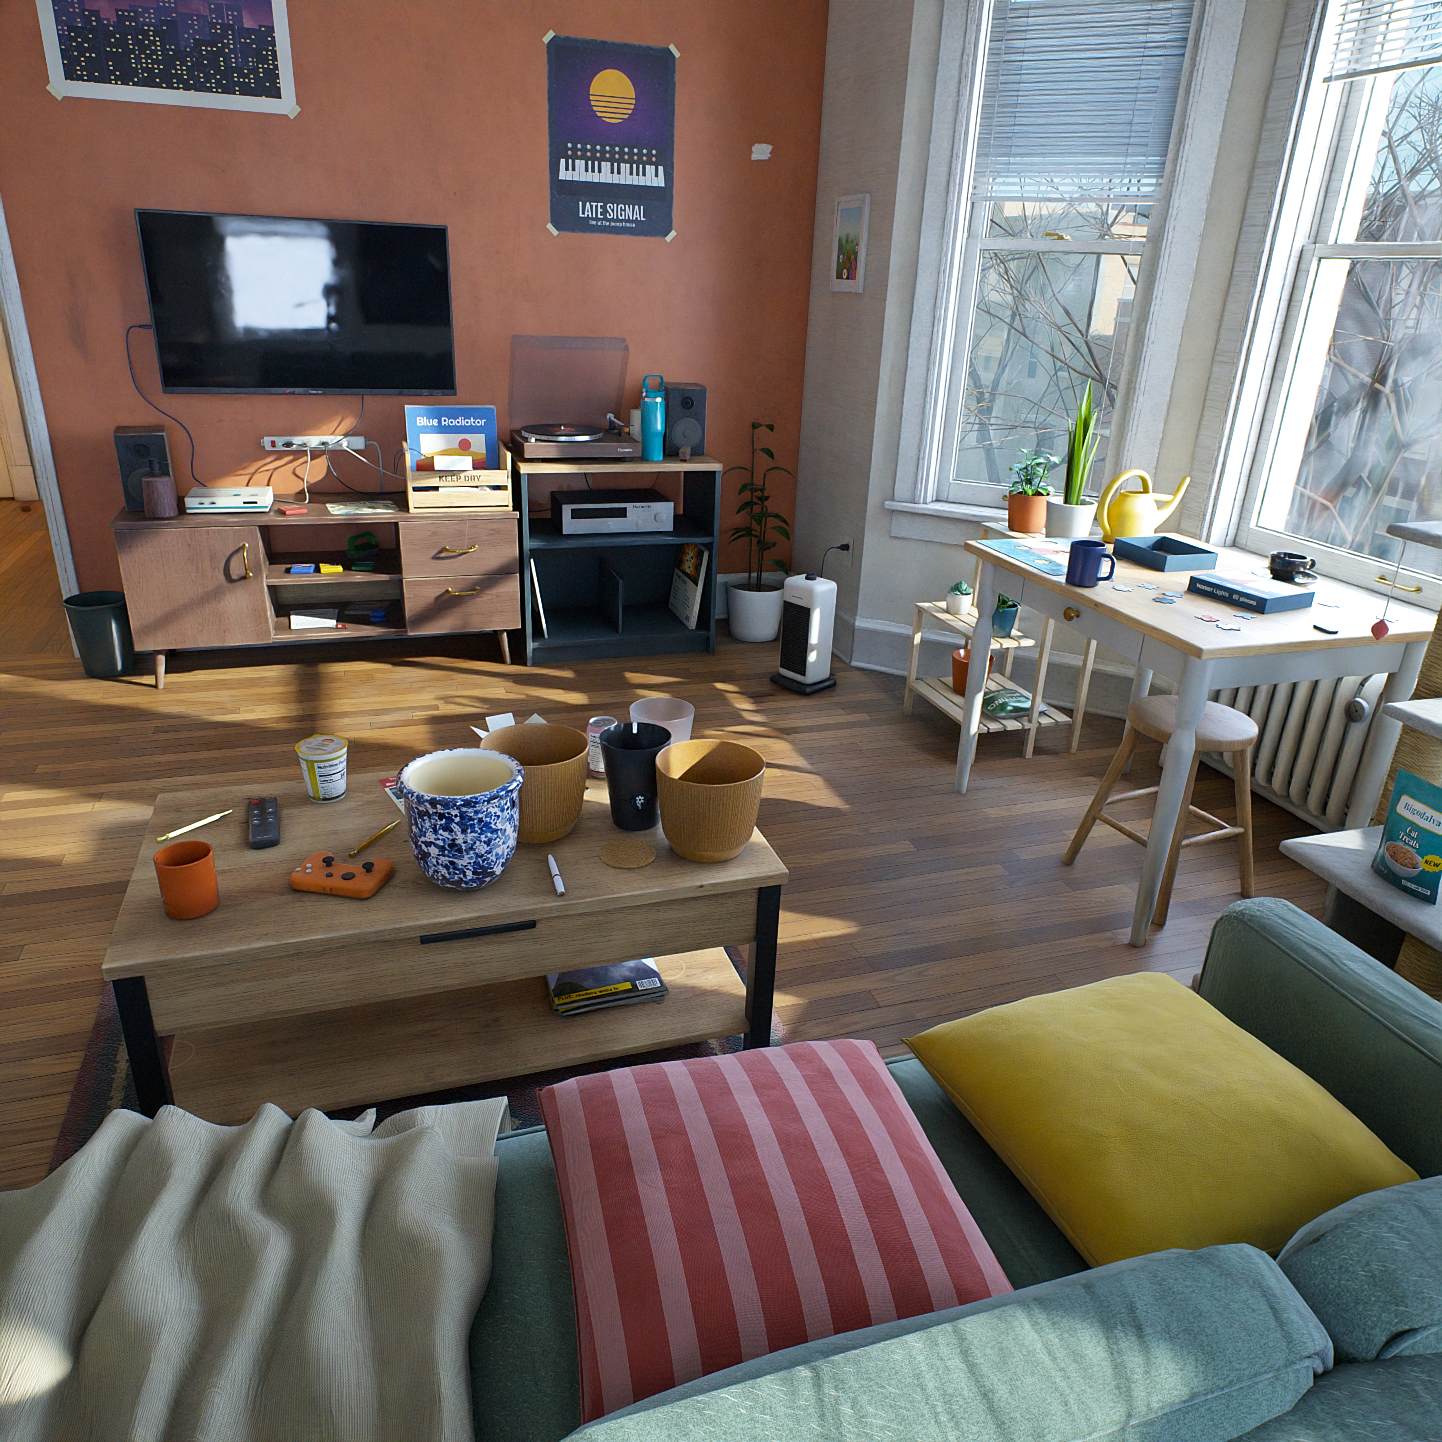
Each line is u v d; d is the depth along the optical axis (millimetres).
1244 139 3052
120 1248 1058
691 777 1939
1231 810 3111
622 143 3813
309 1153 1124
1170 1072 1206
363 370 3762
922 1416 589
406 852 1835
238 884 1720
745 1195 1014
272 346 3644
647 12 3683
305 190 3564
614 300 4009
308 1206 1074
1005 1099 1212
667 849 1882
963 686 3532
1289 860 2848
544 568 4275
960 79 3304
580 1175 1074
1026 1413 596
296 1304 983
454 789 1794
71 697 3529
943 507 3773
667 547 4406
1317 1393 657
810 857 2756
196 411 3710
